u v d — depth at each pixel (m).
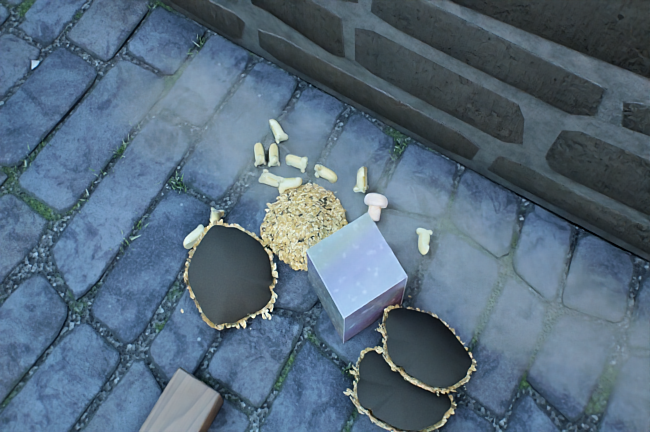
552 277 1.036
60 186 1.099
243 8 1.121
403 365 0.906
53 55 1.203
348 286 0.916
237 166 1.114
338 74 1.109
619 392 0.968
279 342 0.993
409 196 1.091
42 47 1.215
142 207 1.083
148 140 1.135
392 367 0.904
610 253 1.054
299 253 1.032
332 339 0.996
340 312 0.903
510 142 1.004
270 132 1.145
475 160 1.086
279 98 1.168
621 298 1.024
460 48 0.908
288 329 1.001
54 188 1.097
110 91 1.173
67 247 1.056
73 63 1.197
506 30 0.847
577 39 0.798
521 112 0.943
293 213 1.048
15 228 1.068
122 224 1.071
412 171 1.110
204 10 1.185
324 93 1.175
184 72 1.192
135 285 1.030
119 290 1.026
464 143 1.063
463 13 0.863
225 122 1.148
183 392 0.923
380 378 0.932
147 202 1.087
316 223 1.036
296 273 1.036
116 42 1.216
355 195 1.093
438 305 1.018
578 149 0.938
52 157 1.119
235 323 0.984
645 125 0.844
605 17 0.756
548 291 1.027
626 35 0.760
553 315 1.020
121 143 1.133
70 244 1.058
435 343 0.960
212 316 0.979
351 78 1.097
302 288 1.027
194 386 0.926
